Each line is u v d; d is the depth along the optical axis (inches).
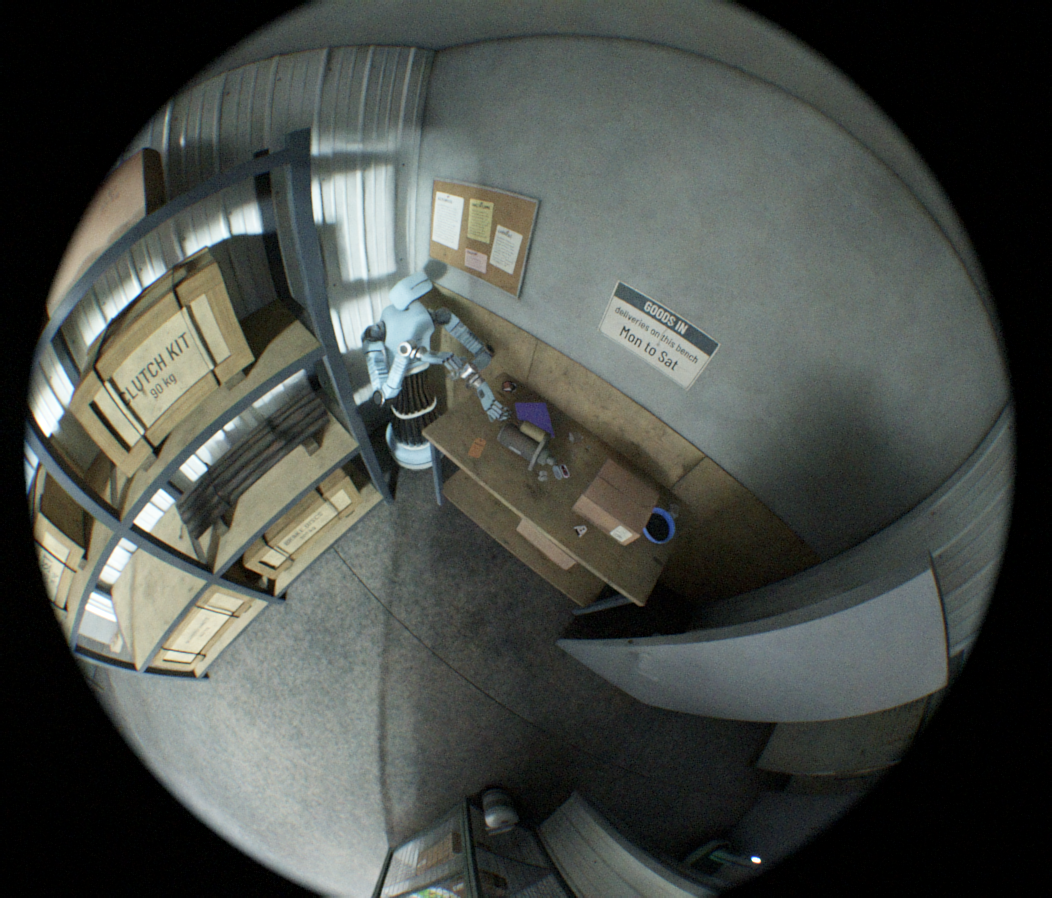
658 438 54.44
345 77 16.78
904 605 5.87
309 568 63.12
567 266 44.91
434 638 64.73
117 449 13.14
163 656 21.20
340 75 15.72
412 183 47.76
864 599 8.93
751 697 23.50
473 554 79.30
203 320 20.40
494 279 54.96
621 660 43.73
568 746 51.93
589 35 12.32
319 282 29.37
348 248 48.44
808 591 39.70
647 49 11.46
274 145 19.86
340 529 69.37
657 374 47.29
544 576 70.77
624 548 50.91
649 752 50.63
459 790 40.33
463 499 78.59
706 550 62.43
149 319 12.83
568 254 43.32
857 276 16.97
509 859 17.10
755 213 22.46
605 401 57.53
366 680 54.30
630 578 47.84
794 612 15.11
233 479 40.11
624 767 47.81
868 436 25.38
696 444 49.91
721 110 14.62
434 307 71.46
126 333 10.36
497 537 74.49
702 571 67.47
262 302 39.99
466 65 22.84
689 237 30.48
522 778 44.95
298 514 54.36
